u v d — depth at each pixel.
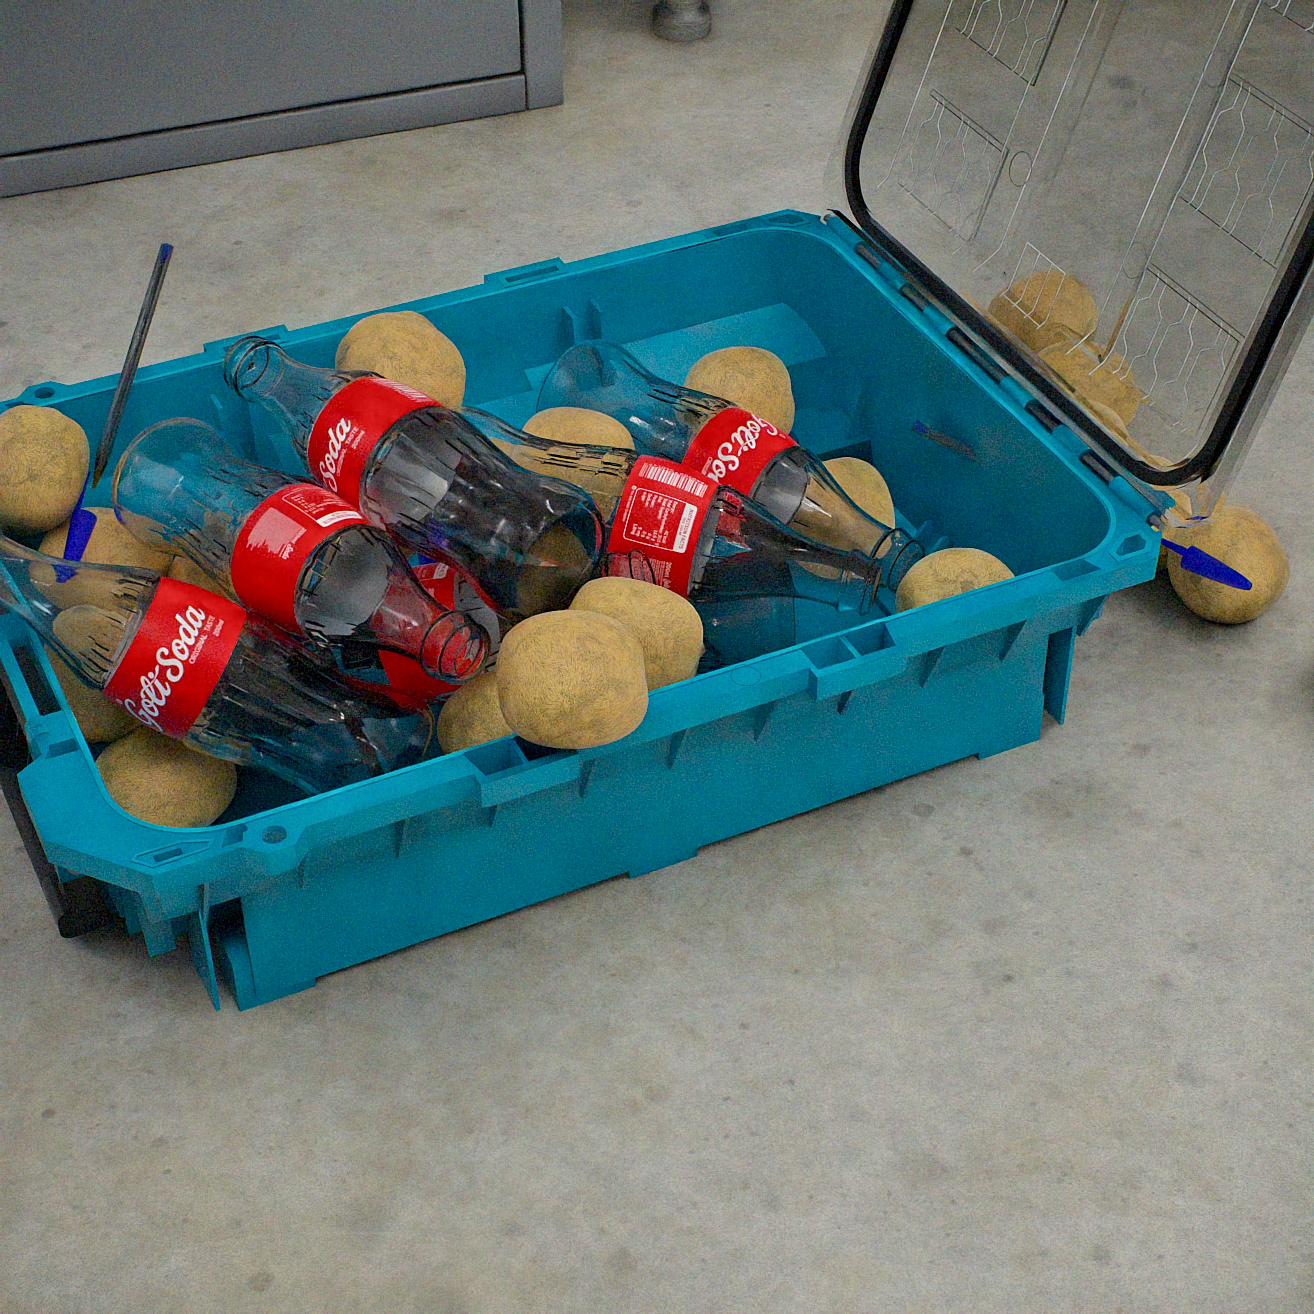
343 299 1.200
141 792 0.868
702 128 1.338
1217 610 0.980
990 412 0.960
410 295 1.203
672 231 1.250
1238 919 0.868
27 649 0.844
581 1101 0.805
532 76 1.342
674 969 0.851
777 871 0.888
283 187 1.288
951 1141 0.791
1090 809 0.913
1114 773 0.929
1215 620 0.986
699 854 0.895
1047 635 0.907
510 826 0.839
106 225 1.258
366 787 0.783
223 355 0.982
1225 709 0.957
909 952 0.857
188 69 1.271
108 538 0.932
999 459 0.964
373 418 0.862
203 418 0.985
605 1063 0.818
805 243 1.058
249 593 0.857
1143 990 0.842
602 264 1.038
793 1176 0.781
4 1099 0.807
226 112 1.293
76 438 0.921
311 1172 0.783
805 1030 0.829
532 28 1.325
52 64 1.245
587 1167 0.784
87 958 0.856
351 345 0.927
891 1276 0.751
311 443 0.878
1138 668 0.977
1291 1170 0.782
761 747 0.873
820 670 0.828
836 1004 0.838
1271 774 0.928
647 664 0.833
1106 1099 0.805
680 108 1.357
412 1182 0.779
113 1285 0.749
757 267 1.067
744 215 1.263
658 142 1.326
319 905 0.821
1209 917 0.869
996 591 0.861
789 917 0.870
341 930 0.832
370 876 0.824
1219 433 0.867
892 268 1.028
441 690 0.885
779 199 1.276
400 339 0.922
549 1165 0.784
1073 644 0.917
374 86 1.313
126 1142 0.792
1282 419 1.115
